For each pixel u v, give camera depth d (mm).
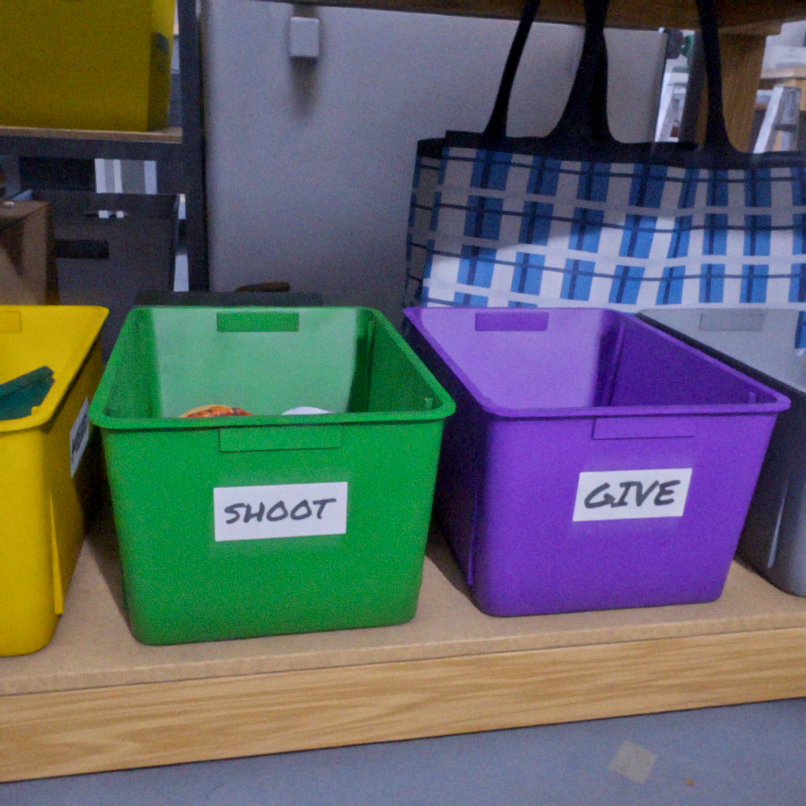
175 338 999
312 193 1538
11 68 1399
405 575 747
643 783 814
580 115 1061
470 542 794
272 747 752
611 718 901
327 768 812
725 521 793
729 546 807
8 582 670
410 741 853
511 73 1347
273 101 1471
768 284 1151
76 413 807
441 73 1512
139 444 645
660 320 1054
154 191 3375
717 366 864
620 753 850
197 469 663
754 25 1293
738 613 820
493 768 823
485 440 732
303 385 1050
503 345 1089
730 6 1331
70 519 792
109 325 1576
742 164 1104
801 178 1137
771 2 1231
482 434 740
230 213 1521
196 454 658
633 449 740
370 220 1576
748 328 1151
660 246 1079
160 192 3514
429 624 776
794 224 1136
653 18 1349
